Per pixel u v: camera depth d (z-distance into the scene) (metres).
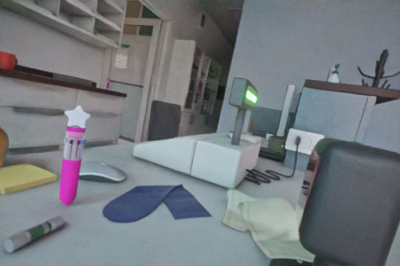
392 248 0.363
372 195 0.163
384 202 0.160
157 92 3.248
